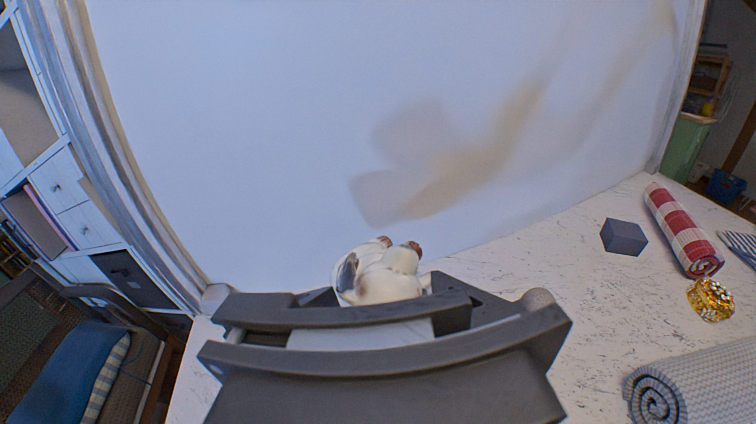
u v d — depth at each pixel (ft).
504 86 0.691
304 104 0.626
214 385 0.559
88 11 0.245
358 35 0.549
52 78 0.227
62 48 0.215
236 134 0.623
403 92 0.659
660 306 0.427
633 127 0.952
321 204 0.806
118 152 0.491
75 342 0.982
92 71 0.338
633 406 0.225
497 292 0.836
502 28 0.575
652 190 0.825
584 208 1.122
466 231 1.019
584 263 0.796
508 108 0.739
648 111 0.910
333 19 0.512
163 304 1.878
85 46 0.289
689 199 0.790
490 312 0.232
